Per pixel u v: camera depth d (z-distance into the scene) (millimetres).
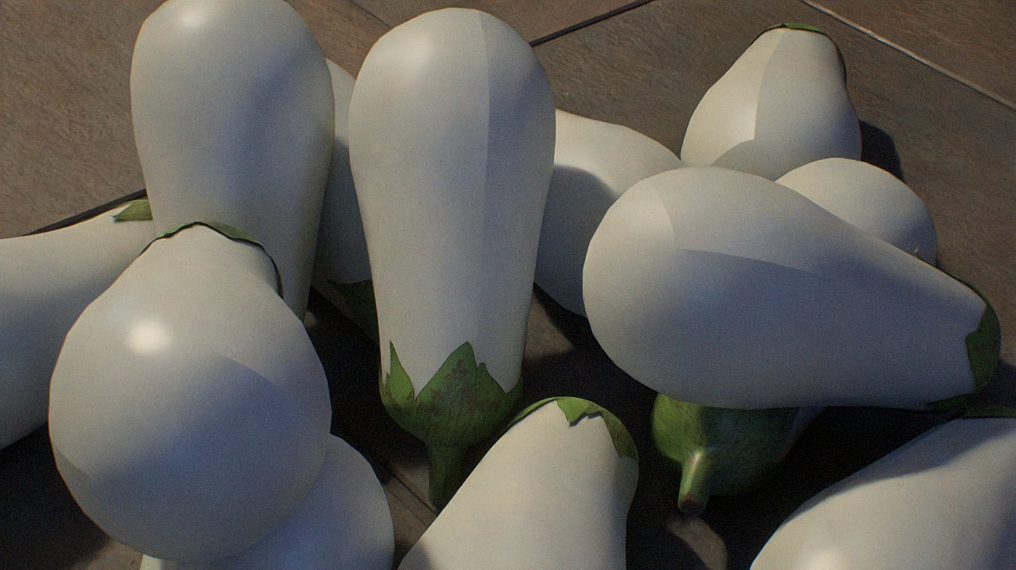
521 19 863
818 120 660
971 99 811
